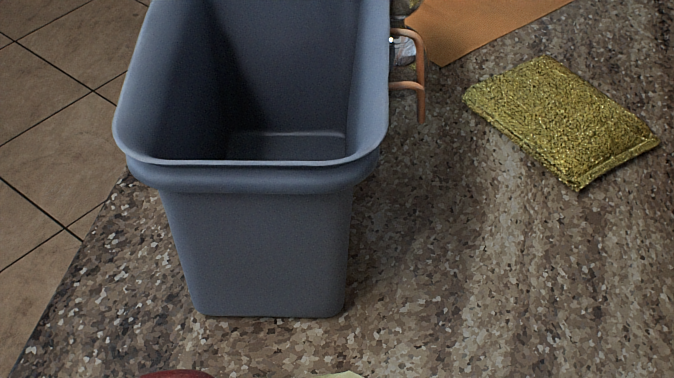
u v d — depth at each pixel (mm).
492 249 598
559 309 563
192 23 580
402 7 664
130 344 553
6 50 2316
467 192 636
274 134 677
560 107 666
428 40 760
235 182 461
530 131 651
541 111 664
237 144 671
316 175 459
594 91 679
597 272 582
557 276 581
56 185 1964
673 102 698
